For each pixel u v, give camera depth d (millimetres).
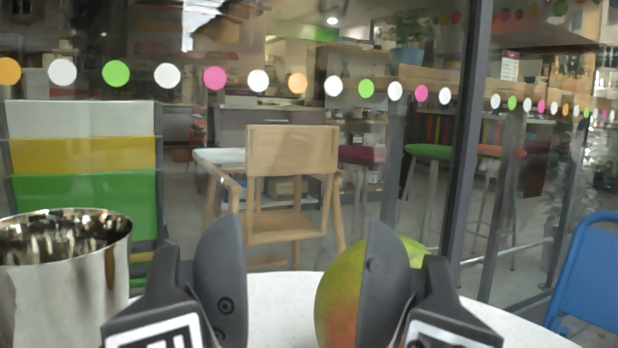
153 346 68
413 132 3613
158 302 71
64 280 158
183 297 74
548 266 2151
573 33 5329
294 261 1637
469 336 69
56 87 2470
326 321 270
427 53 8158
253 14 8369
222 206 2917
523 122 2402
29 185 737
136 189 854
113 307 186
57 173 768
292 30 10718
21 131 720
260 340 345
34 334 157
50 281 154
